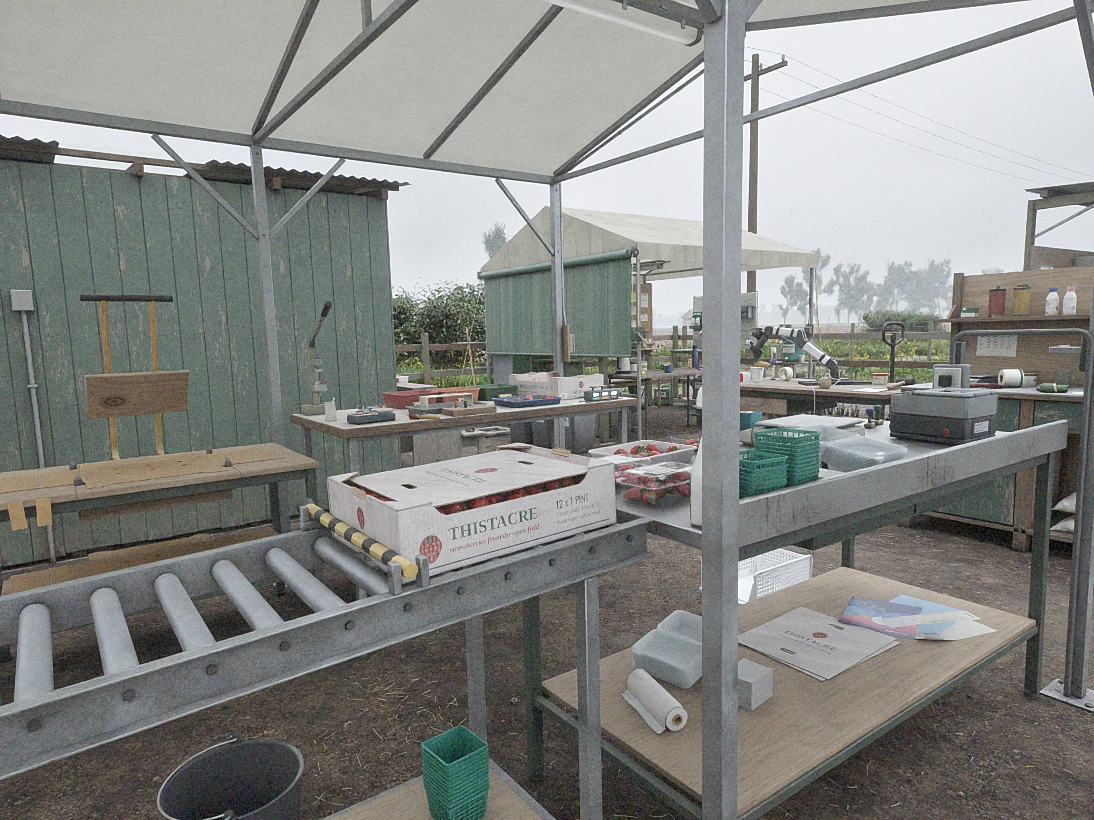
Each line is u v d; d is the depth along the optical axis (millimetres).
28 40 2493
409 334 15970
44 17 2395
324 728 2220
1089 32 1880
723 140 1082
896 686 1869
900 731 2130
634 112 3653
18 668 928
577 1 2556
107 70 2715
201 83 2882
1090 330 2162
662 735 1668
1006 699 2296
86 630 3033
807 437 1453
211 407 4350
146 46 2620
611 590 3312
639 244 6755
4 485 2472
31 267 3780
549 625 2939
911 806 1805
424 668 2593
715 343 1131
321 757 2069
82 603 1188
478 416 3195
